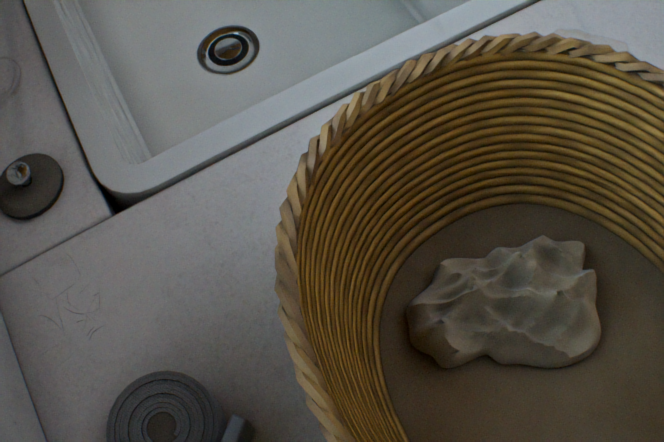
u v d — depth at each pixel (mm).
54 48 661
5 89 651
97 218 577
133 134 887
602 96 470
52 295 548
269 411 494
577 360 481
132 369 515
